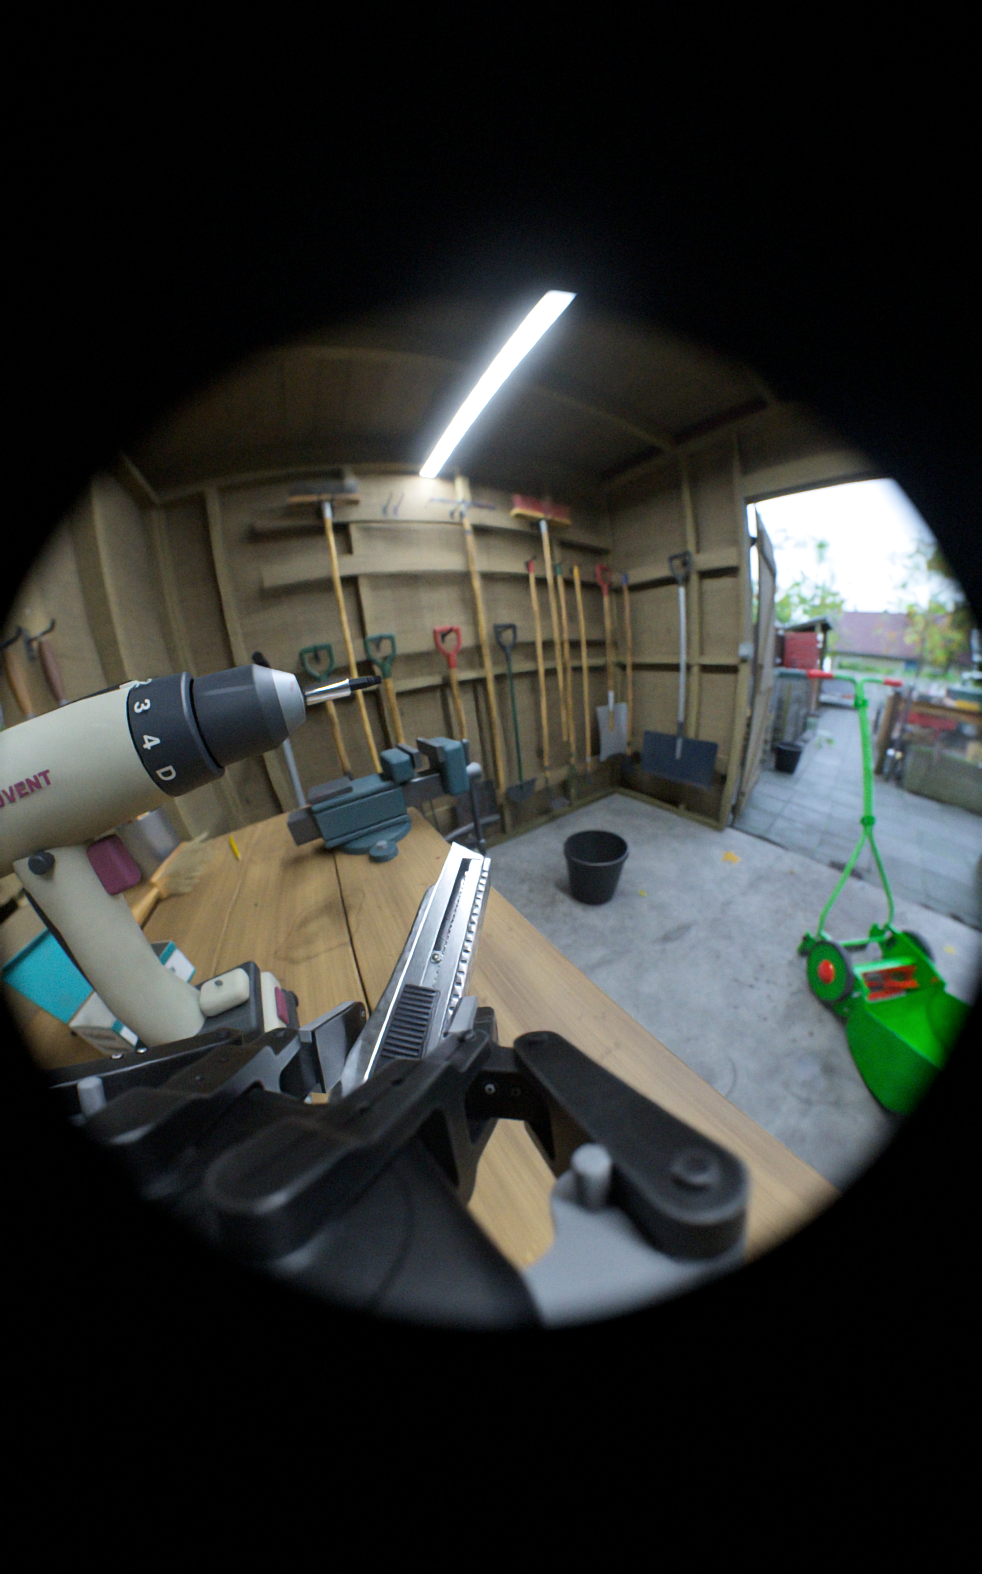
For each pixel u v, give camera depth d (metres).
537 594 1.664
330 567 1.043
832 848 1.383
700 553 1.295
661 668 1.849
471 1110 0.059
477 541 1.377
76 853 0.077
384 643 1.283
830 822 1.612
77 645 0.370
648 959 1.092
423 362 0.495
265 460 0.741
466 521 1.147
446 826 1.882
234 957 0.248
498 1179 0.100
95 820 0.076
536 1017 0.185
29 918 0.174
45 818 0.059
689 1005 0.876
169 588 0.767
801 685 3.017
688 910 1.273
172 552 0.738
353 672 1.182
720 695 1.566
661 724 2.012
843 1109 0.409
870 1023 0.483
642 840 1.855
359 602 1.227
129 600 0.571
